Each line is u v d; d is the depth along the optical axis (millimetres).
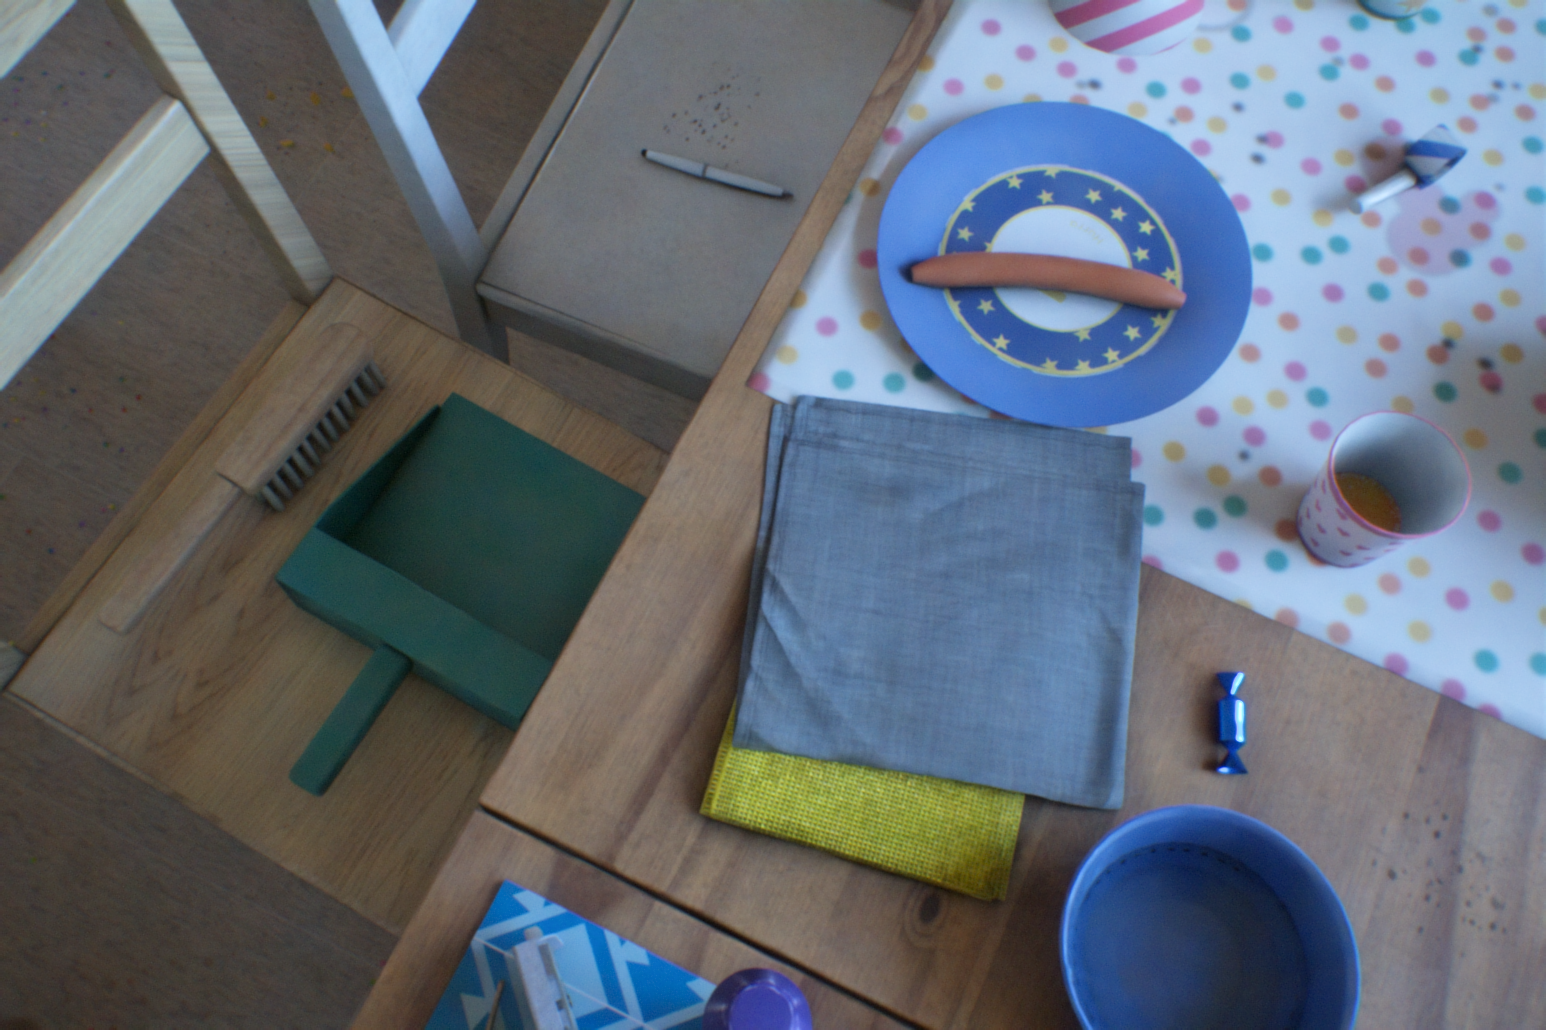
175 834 1518
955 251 931
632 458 1195
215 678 1115
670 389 1295
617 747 808
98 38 1876
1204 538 866
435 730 1107
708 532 857
